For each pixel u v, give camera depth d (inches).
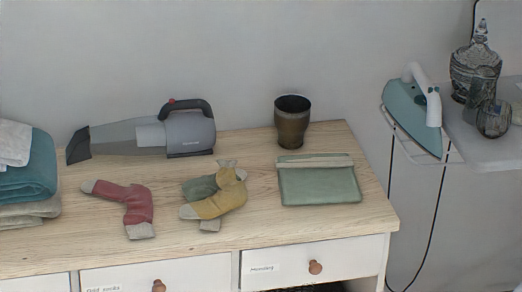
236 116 109.49
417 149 117.64
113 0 98.71
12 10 97.02
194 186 100.63
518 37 111.77
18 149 93.70
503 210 126.20
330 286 116.28
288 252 97.71
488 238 128.42
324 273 100.35
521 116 101.86
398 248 125.95
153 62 103.54
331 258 99.40
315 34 105.85
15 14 97.31
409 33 108.32
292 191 100.73
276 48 105.78
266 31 104.37
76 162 103.57
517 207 126.44
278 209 99.23
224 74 106.17
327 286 117.28
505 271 132.62
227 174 100.86
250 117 109.97
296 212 98.95
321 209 99.45
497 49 112.06
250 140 108.45
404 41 108.76
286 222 97.67
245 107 109.09
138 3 99.48
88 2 98.25
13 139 94.69
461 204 124.07
